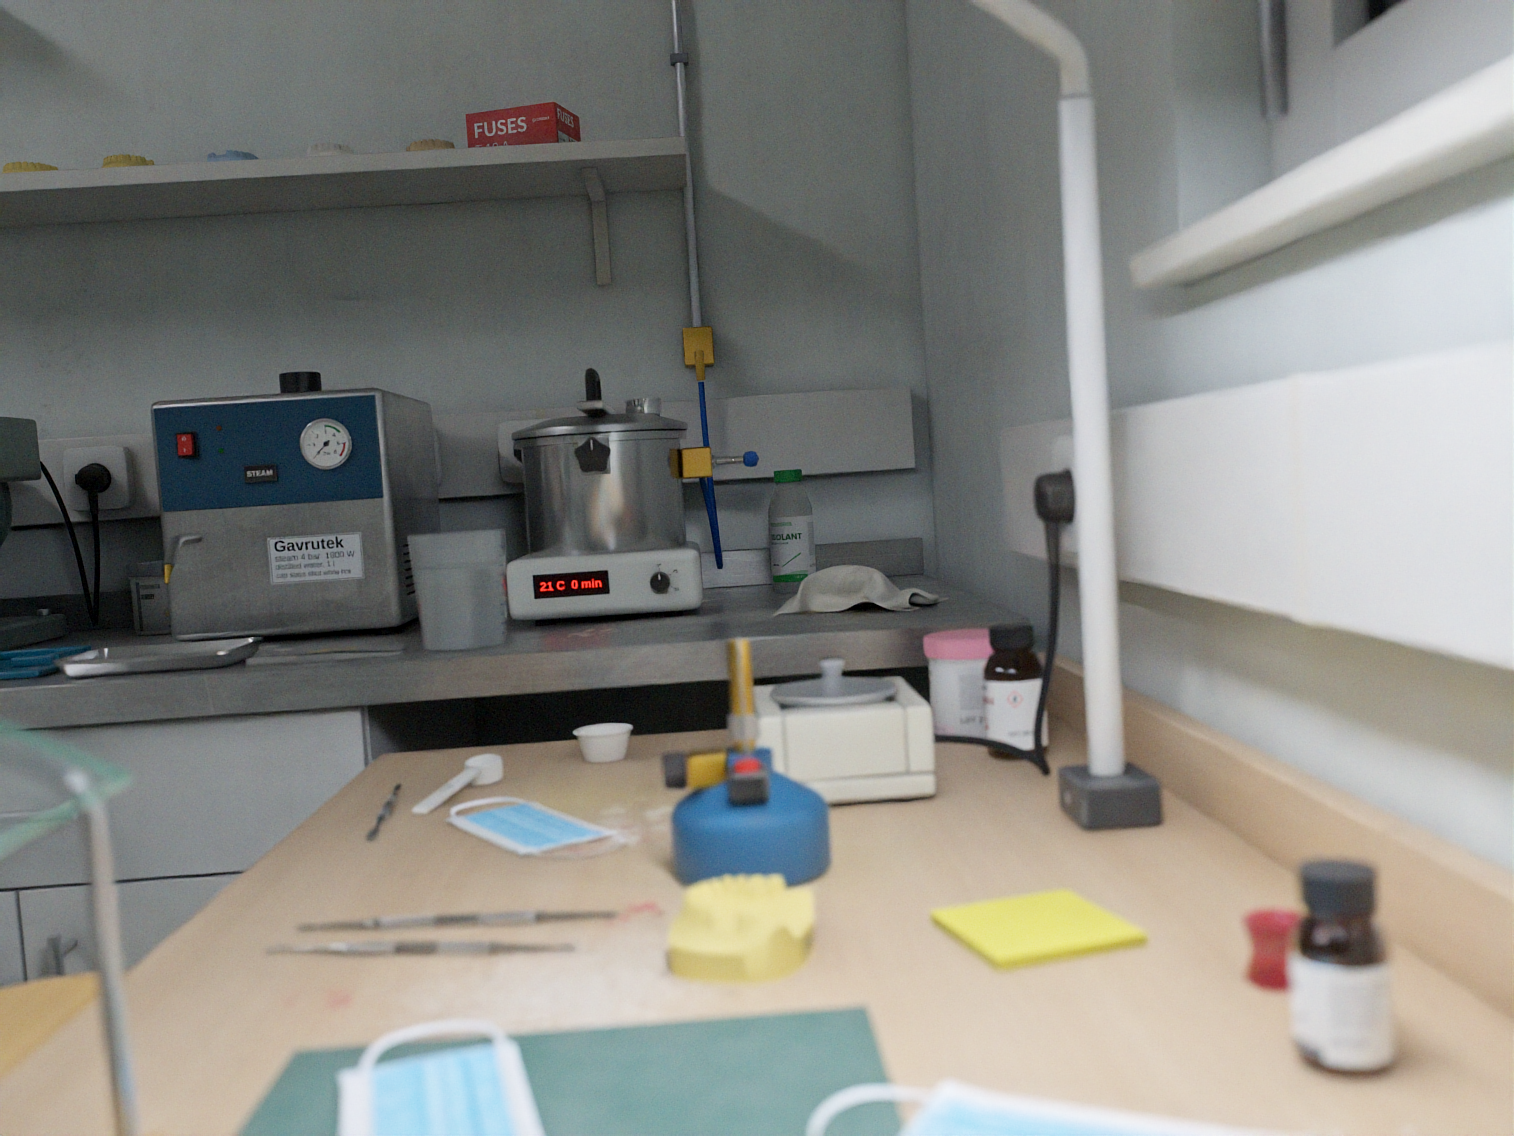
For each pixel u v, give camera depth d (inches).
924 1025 22.01
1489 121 18.86
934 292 69.61
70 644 64.67
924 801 36.72
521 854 33.63
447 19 71.66
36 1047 23.59
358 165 64.18
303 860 34.74
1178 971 23.60
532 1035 22.42
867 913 27.75
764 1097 19.64
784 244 73.15
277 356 72.42
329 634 61.35
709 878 29.67
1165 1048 20.59
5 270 71.55
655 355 73.24
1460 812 23.32
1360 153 22.45
